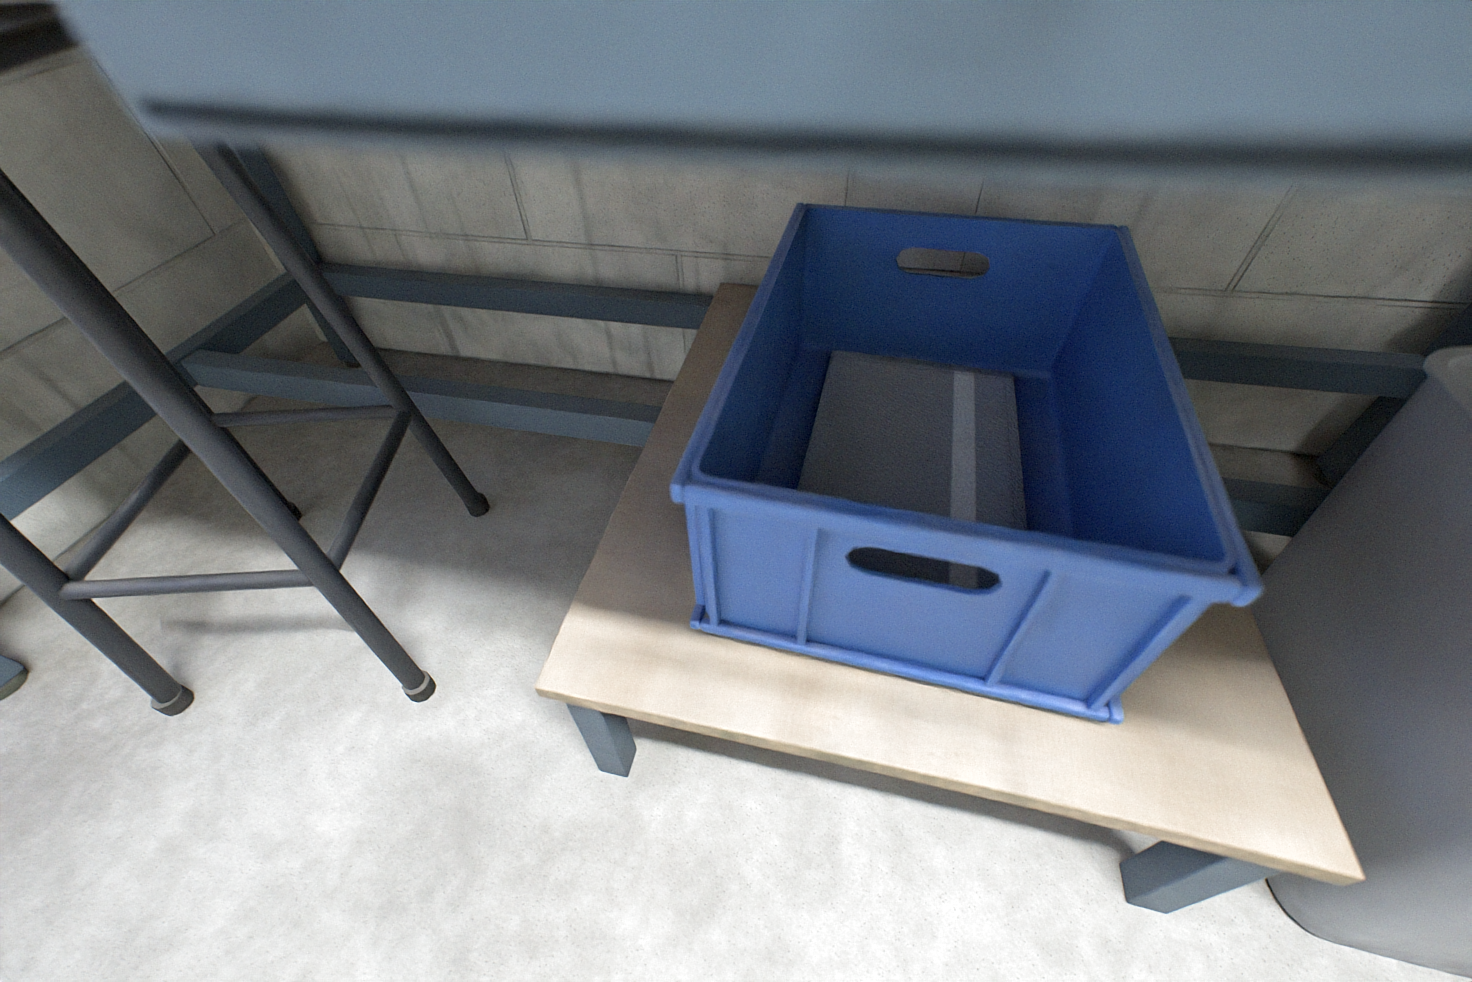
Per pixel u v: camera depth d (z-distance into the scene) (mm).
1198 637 465
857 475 546
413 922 533
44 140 758
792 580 407
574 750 626
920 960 501
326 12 105
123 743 653
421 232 936
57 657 726
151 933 540
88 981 521
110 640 591
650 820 579
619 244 874
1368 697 445
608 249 883
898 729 427
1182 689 439
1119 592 334
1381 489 451
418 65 108
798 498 349
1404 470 435
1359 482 471
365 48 108
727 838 566
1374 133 86
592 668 468
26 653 732
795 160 110
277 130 130
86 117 792
